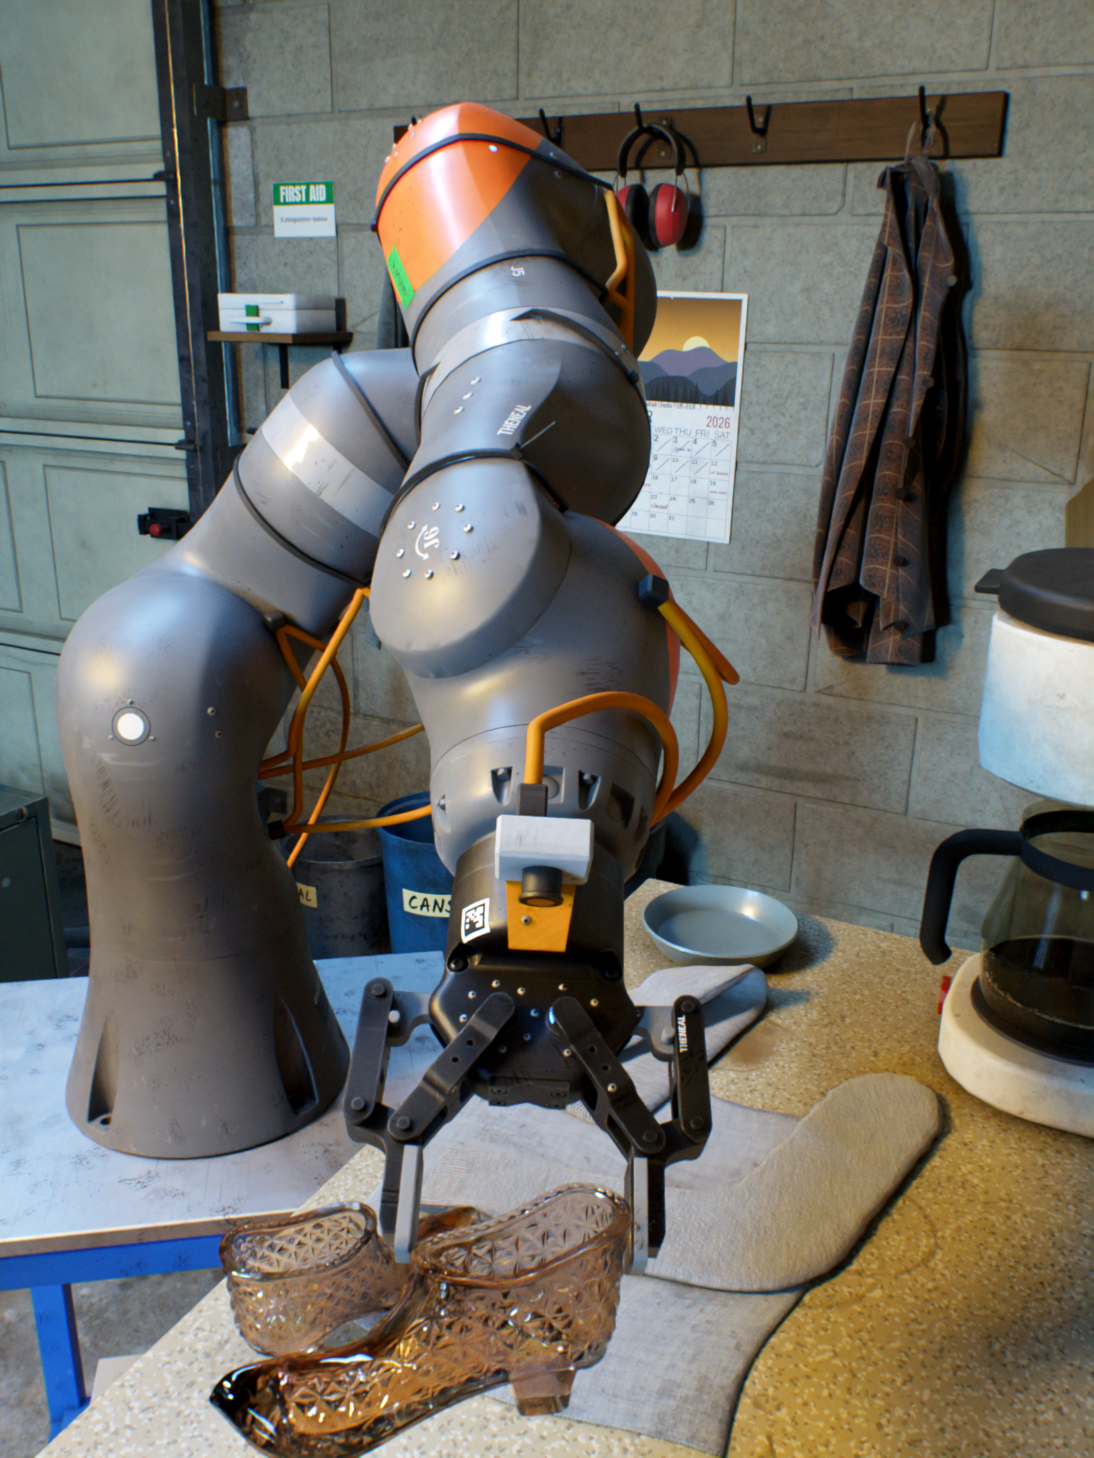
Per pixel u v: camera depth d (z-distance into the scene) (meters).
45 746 3.338
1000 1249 0.691
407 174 0.806
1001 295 1.996
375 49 2.374
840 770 2.345
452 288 0.759
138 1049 1.007
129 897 0.969
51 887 1.843
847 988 0.953
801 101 2.054
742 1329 0.633
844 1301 0.654
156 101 2.607
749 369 2.215
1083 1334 0.634
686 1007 0.512
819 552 2.159
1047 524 2.059
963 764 2.235
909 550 2.013
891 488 2.000
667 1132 0.487
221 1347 0.620
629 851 0.558
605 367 0.709
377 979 0.515
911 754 2.274
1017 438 2.044
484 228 0.765
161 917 0.974
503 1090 0.495
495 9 2.246
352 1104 0.481
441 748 0.574
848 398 2.000
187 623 0.923
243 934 1.004
